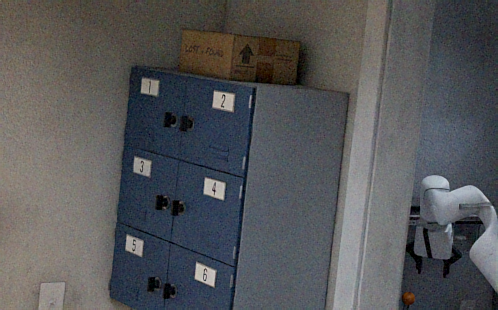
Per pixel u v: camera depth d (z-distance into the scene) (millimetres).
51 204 3053
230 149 2739
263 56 2858
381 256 2815
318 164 2815
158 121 2998
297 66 2914
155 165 3003
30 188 3012
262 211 2737
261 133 2705
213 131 2798
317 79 2946
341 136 2844
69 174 3071
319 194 2829
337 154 2845
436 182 3097
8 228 2992
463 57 3839
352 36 2844
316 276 2859
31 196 3017
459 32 3813
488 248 2936
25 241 3024
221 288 2751
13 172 2979
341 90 2870
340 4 2883
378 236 2800
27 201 3012
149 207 3020
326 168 2831
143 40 3144
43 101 3000
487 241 2947
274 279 2785
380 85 2747
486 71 3909
